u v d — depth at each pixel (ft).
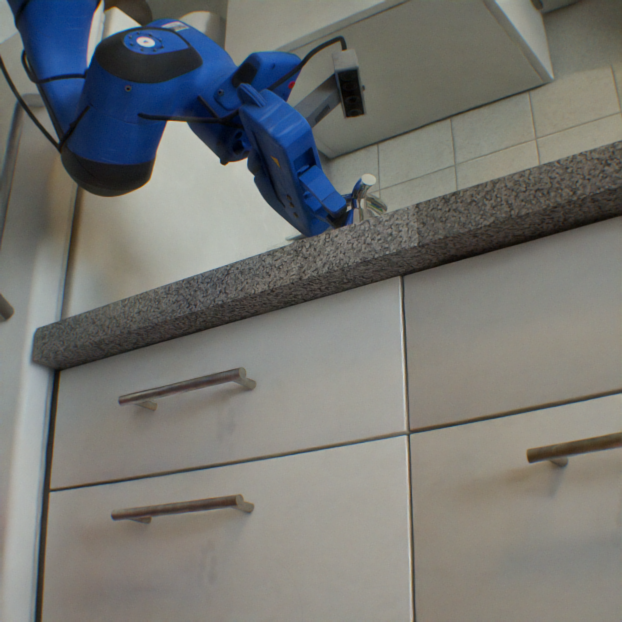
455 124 5.093
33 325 3.342
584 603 1.962
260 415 2.701
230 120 2.919
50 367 3.369
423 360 2.441
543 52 4.743
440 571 2.198
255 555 2.536
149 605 2.698
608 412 2.091
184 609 2.615
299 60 2.946
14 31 6.076
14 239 3.594
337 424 2.531
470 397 2.321
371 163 5.356
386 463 2.397
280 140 2.617
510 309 2.340
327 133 5.276
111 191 3.040
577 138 4.596
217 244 4.441
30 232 3.538
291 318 2.760
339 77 2.937
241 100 2.786
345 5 4.370
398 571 2.264
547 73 4.722
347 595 2.323
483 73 4.737
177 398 2.925
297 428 2.606
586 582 1.977
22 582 2.990
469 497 2.225
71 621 2.869
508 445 2.213
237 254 4.563
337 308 2.671
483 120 4.988
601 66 4.676
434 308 2.477
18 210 3.653
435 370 2.409
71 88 3.209
